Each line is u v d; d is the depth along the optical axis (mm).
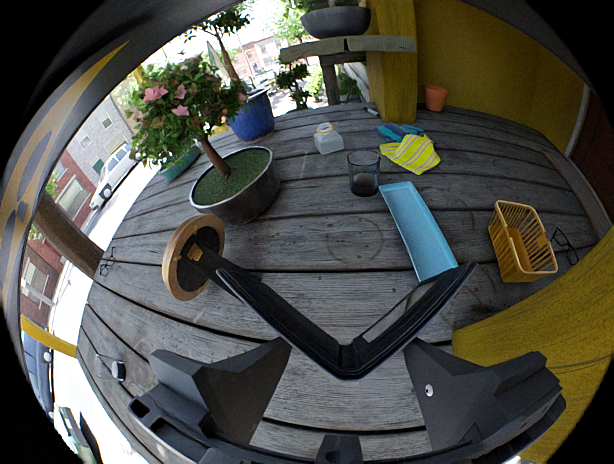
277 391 248
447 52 561
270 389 80
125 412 195
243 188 402
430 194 412
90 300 486
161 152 273
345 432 197
